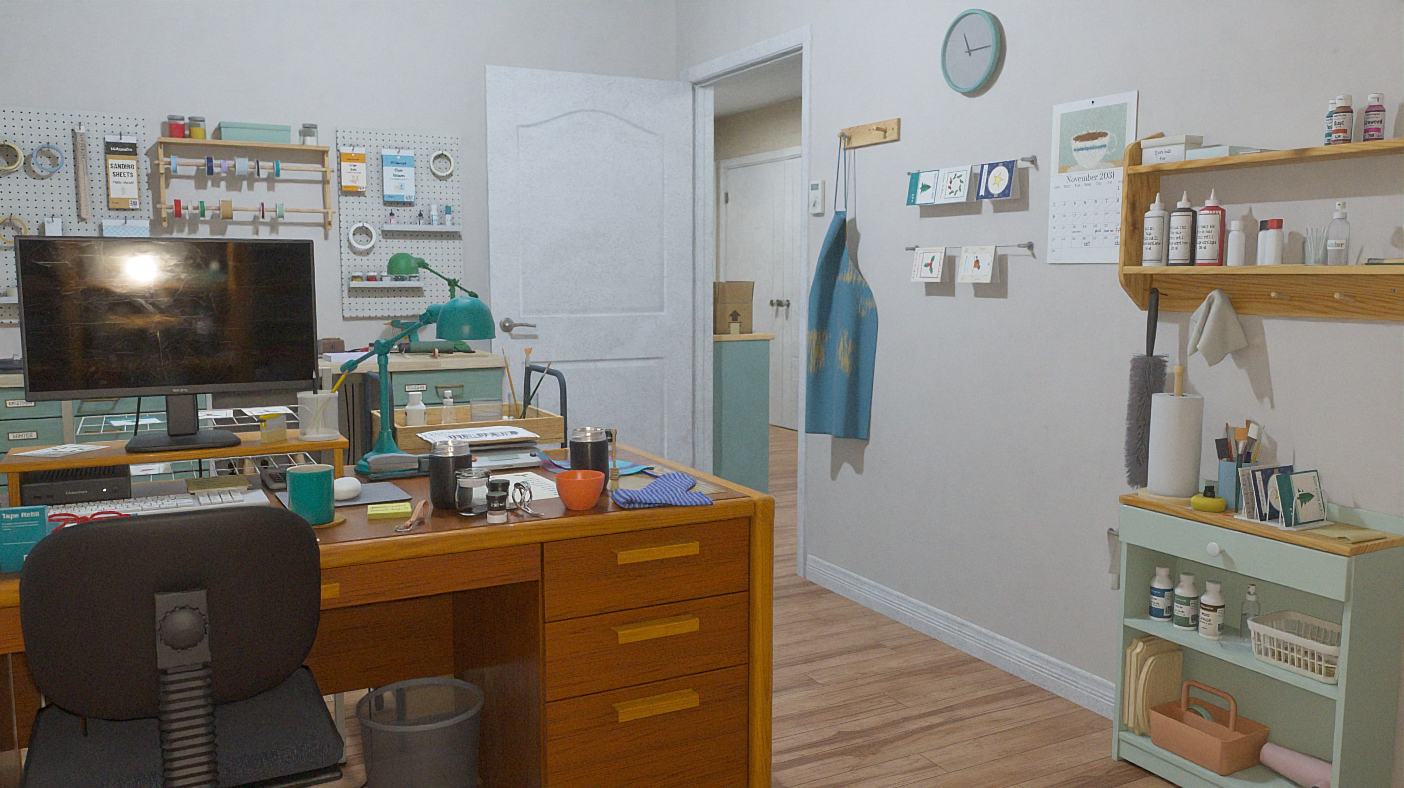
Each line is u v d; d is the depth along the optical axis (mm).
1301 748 2363
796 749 2661
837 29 3793
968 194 3211
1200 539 2340
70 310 2070
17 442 3353
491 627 2263
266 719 1757
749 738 2194
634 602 2041
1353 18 2201
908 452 3562
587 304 4668
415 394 2613
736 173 8507
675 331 4863
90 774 1575
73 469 2139
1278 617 2338
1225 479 2384
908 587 3599
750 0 4308
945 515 3412
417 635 2523
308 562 1619
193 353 2178
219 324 2195
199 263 2167
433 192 4446
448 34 4433
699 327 4951
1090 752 2647
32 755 1669
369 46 4293
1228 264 2375
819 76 3907
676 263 4831
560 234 4583
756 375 5262
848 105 3759
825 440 3994
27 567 1443
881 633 3515
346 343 4367
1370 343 2204
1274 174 2370
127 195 3913
